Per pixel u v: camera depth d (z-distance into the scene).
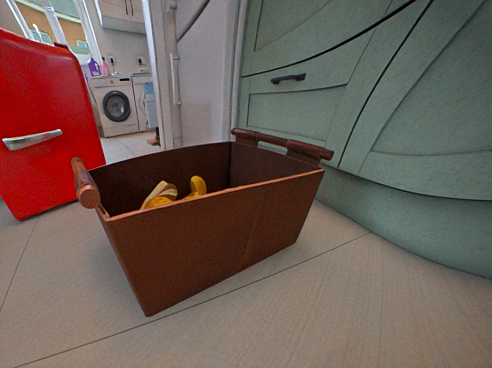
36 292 0.404
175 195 0.483
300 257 0.452
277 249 0.455
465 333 0.286
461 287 0.357
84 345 0.310
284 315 0.339
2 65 0.450
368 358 0.264
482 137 0.323
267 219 0.338
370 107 0.409
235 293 0.382
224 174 0.606
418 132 0.365
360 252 0.459
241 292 0.383
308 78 0.505
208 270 0.348
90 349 0.305
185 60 0.932
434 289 0.355
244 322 0.334
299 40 0.499
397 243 0.471
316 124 0.542
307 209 0.411
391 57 0.374
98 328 0.335
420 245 0.428
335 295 0.362
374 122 0.410
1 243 0.582
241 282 0.403
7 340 0.313
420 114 0.360
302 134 0.603
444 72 0.339
